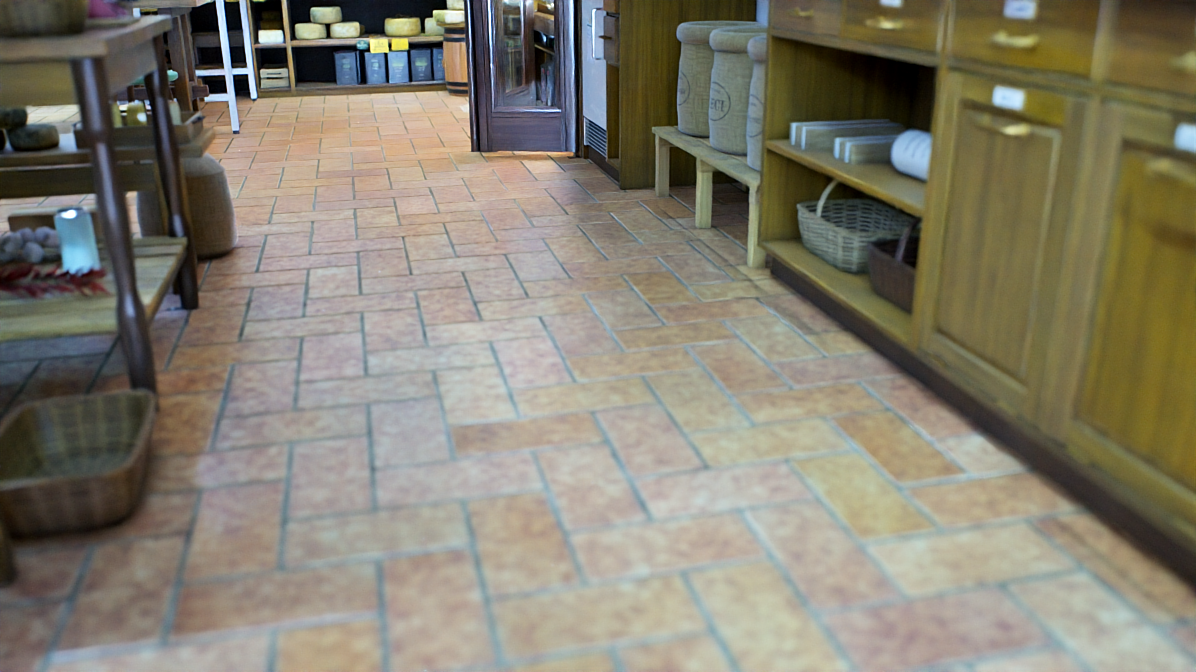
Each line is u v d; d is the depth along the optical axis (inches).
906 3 82.65
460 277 120.42
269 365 95.03
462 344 99.95
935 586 61.11
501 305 110.73
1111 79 60.99
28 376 93.13
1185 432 57.94
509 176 174.70
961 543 65.51
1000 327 74.44
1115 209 62.18
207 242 127.35
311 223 145.62
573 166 182.46
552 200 157.48
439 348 98.77
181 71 187.50
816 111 113.99
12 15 72.62
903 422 82.45
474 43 184.32
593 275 120.74
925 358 84.83
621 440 79.84
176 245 103.94
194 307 110.10
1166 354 58.85
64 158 106.85
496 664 54.85
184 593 61.00
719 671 54.06
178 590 61.41
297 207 154.68
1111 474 64.12
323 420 83.69
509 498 71.48
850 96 114.33
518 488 72.81
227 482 73.92
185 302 109.54
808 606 59.49
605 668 54.38
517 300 112.27
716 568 63.15
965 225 77.63
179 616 58.86
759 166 123.32
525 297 113.24
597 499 71.27
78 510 66.22
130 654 55.64
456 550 65.31
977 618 58.10
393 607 59.62
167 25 99.71
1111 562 63.23
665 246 132.34
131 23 86.27
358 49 285.77
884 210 114.32
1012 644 55.87
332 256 129.26
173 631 57.54
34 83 74.69
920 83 114.35
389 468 75.94
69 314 84.05
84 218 91.27
